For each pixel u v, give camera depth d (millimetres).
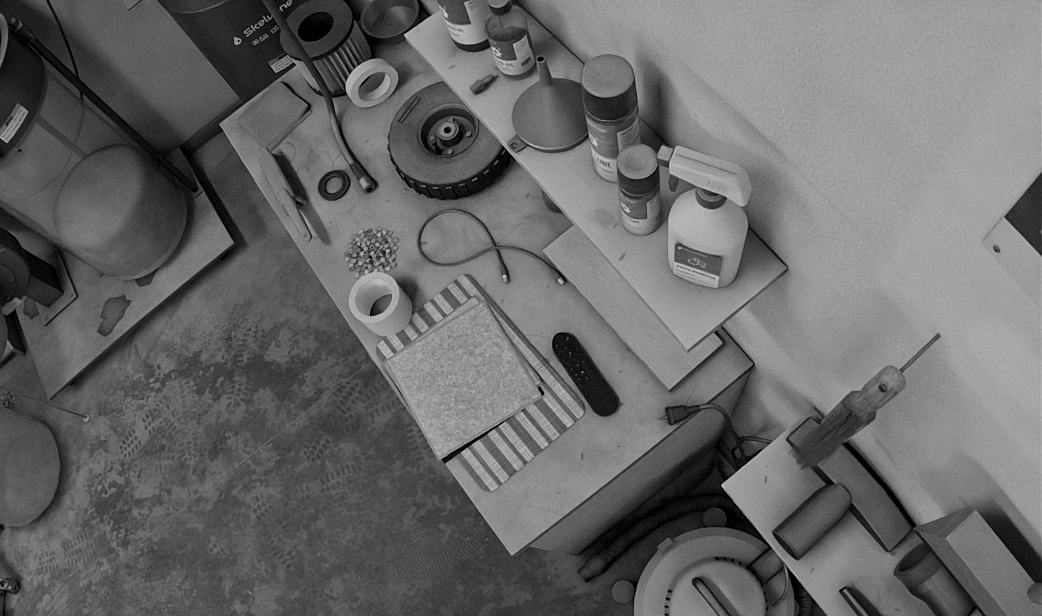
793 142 743
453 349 1459
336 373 2474
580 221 1026
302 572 2277
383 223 1584
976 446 785
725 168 747
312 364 2498
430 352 1465
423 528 2263
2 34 1672
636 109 905
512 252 1514
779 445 1213
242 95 2375
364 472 2350
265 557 2311
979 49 438
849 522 1153
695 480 2178
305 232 1526
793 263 937
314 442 2409
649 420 1363
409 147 1540
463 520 2252
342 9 1601
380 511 2301
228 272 2672
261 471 2407
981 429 752
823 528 1106
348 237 1588
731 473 2162
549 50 1126
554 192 1046
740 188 746
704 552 1670
